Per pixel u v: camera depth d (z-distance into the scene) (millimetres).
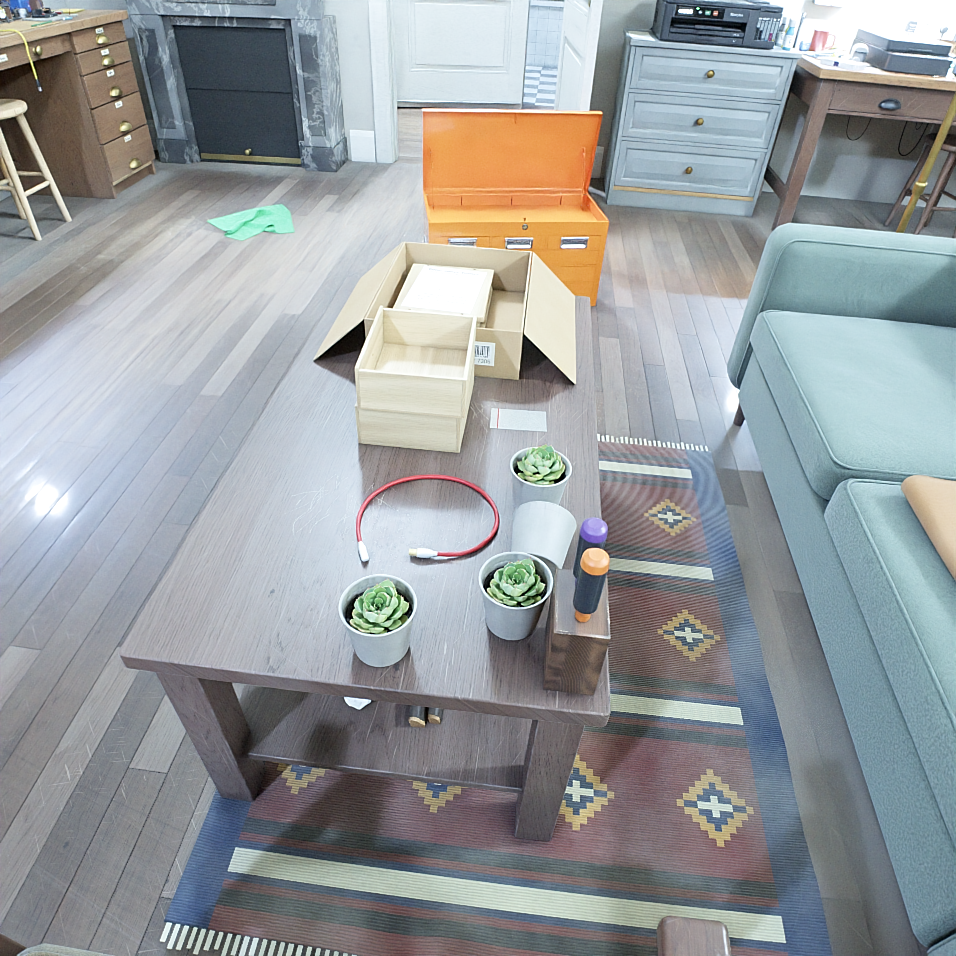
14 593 1399
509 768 1013
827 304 1641
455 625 839
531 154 2438
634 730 1213
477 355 1257
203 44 3398
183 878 994
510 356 1251
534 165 2473
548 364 1332
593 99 3560
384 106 3682
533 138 2392
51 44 2692
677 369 2206
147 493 1652
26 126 2733
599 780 1139
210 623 826
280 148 3718
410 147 4164
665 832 1075
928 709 833
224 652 795
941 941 786
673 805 1110
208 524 958
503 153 2423
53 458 1740
